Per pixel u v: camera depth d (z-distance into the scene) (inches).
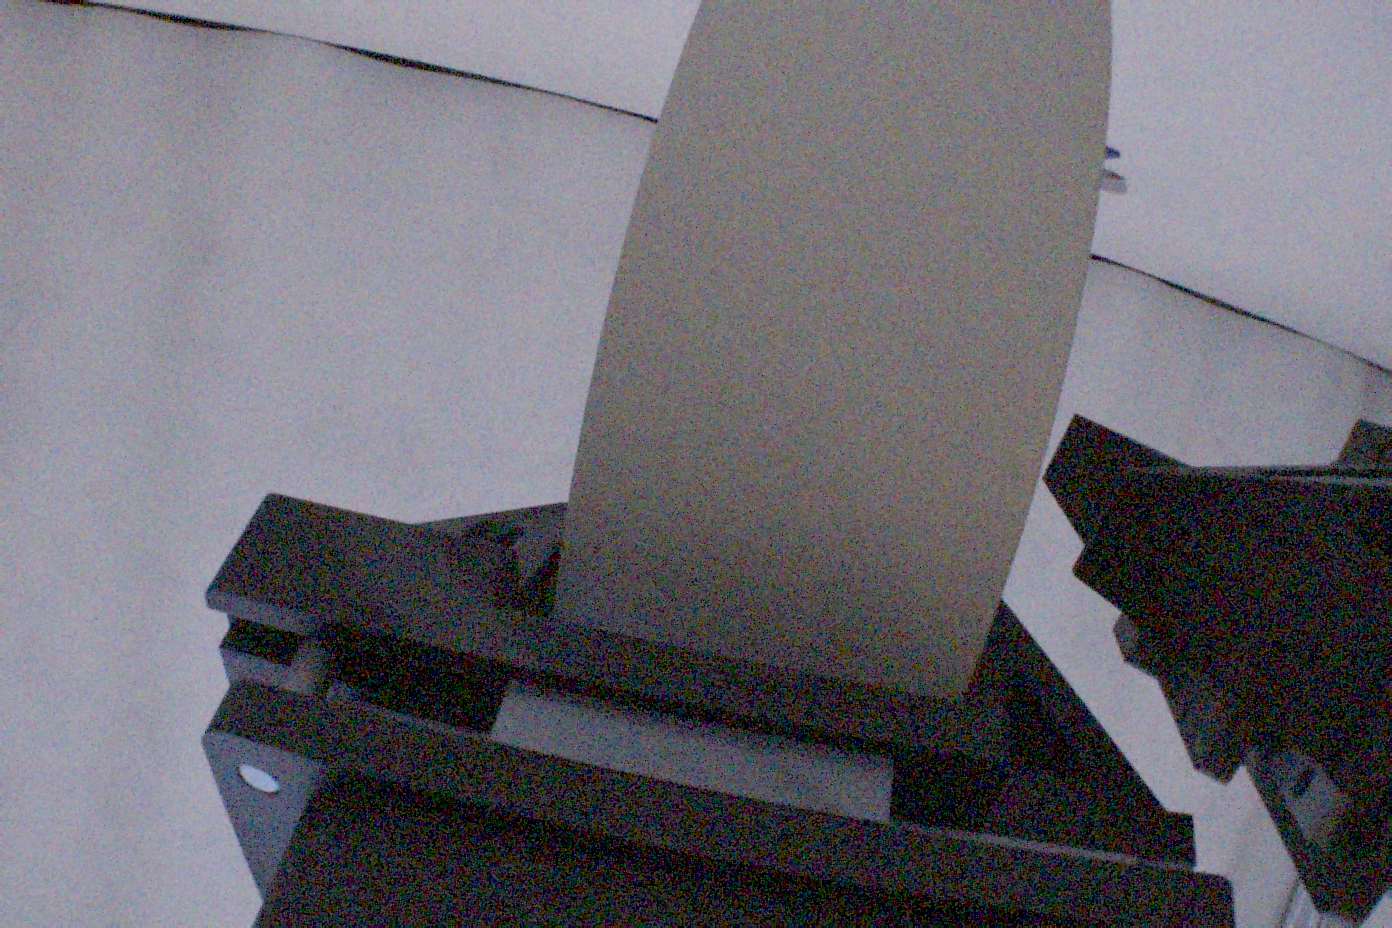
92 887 34.29
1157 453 9.46
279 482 33.80
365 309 33.88
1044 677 6.17
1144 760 41.81
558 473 35.03
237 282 32.10
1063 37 5.41
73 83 30.68
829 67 5.28
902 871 4.06
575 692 4.66
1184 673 9.08
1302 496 5.20
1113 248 35.50
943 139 5.15
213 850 34.44
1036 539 39.35
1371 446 7.07
